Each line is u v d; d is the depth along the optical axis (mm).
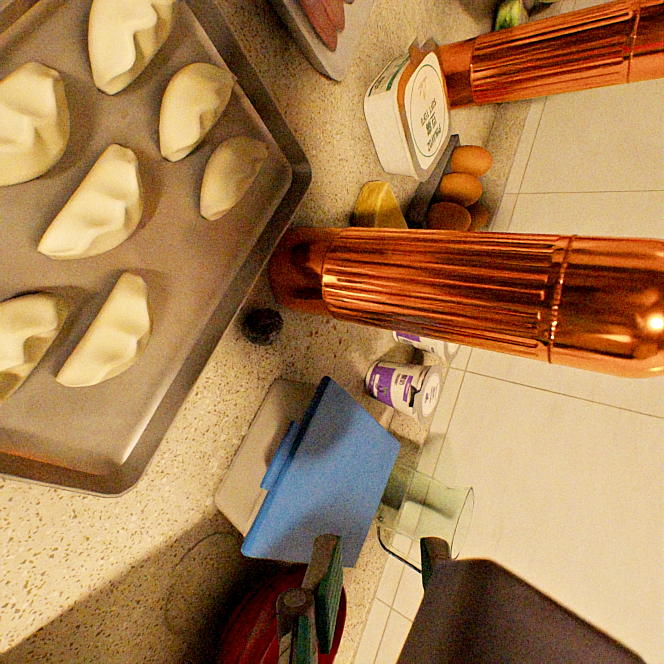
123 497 231
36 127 143
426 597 64
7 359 148
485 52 400
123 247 204
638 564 362
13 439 178
